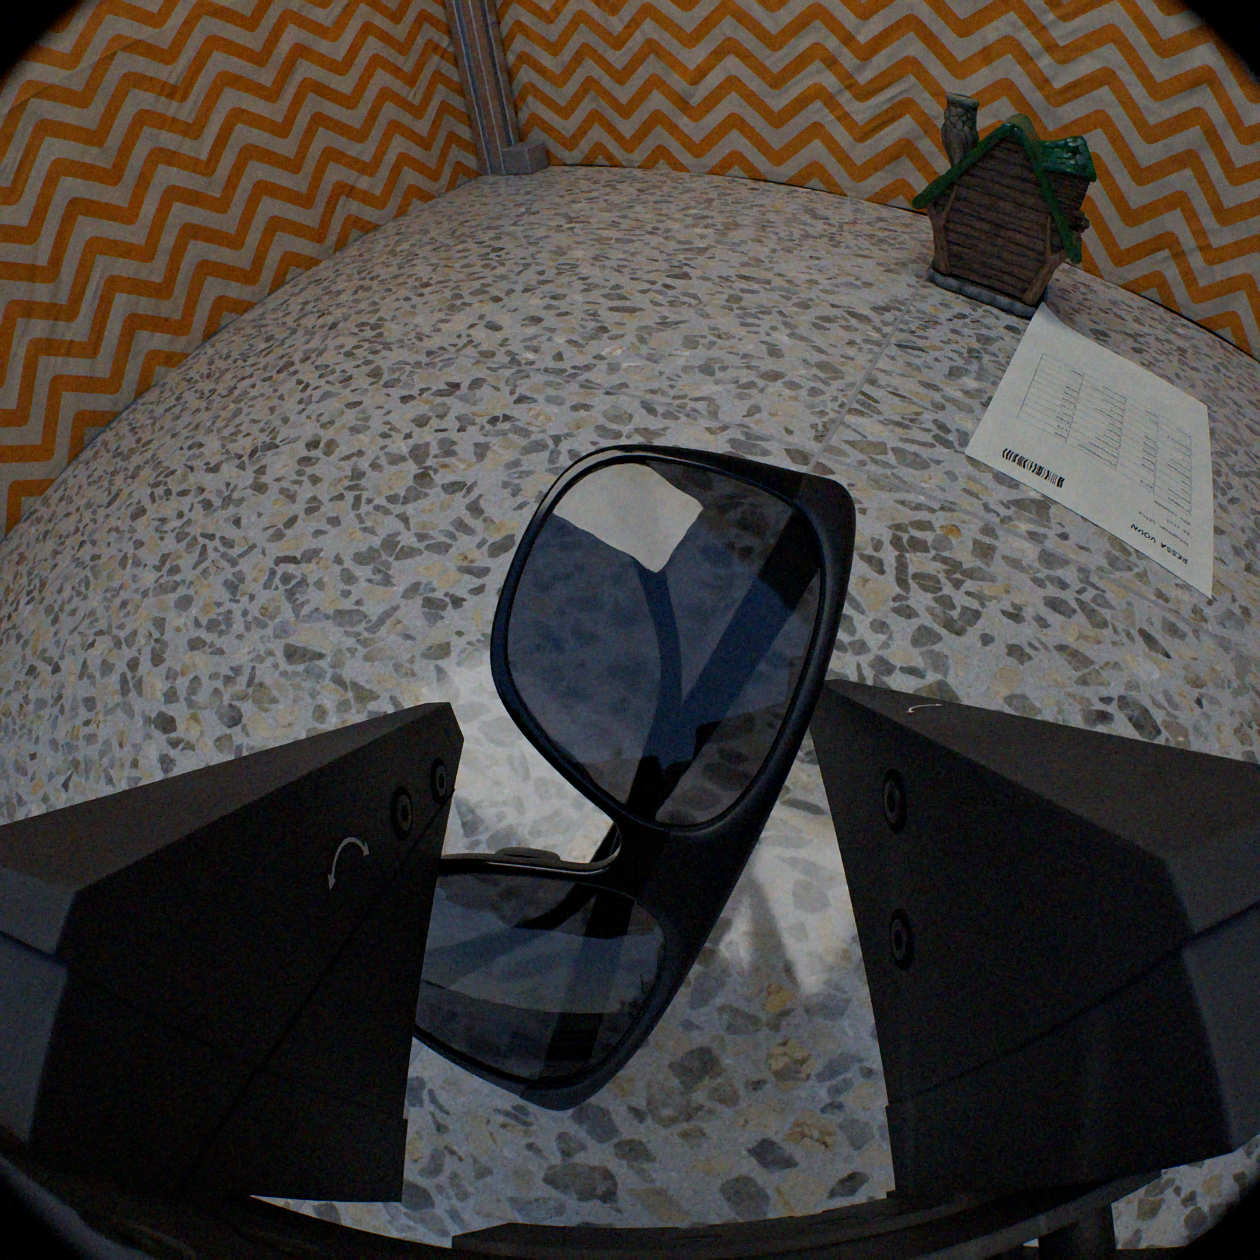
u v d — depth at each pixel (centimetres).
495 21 47.1
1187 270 33.6
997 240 32.1
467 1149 13.5
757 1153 13.0
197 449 35.1
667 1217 12.0
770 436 28.6
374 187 53.6
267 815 5.4
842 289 37.2
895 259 40.2
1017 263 32.4
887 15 31.9
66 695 24.4
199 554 28.8
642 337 34.8
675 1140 13.5
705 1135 13.5
